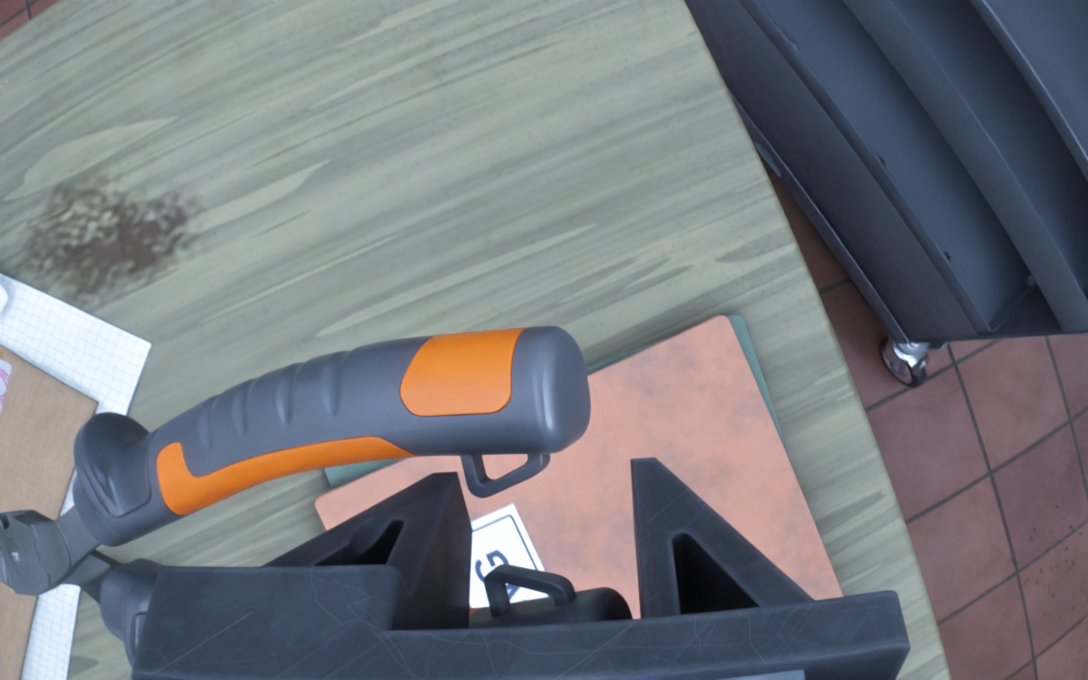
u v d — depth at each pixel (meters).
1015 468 1.366
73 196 0.400
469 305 0.408
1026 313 0.937
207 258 0.402
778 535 0.396
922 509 1.354
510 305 0.409
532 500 0.391
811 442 0.414
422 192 0.408
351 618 0.096
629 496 0.393
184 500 0.166
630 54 0.415
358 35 0.409
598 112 0.414
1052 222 0.853
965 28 0.854
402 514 0.131
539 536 0.391
